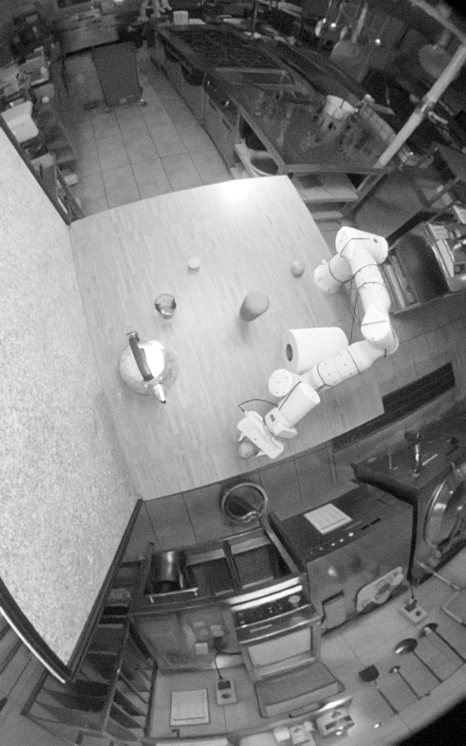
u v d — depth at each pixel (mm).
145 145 2393
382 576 1017
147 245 1277
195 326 1224
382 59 1415
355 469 1964
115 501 857
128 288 1253
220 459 1153
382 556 1040
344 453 1987
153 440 1170
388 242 1872
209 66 1555
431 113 669
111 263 1271
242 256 1260
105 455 938
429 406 1998
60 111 1678
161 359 1026
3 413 447
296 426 1161
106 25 2274
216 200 1303
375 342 716
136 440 1172
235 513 1852
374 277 753
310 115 1409
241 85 1488
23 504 400
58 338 843
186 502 1981
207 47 1662
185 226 1286
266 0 1251
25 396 547
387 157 1274
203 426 1172
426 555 1007
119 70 1858
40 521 425
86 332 1195
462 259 1169
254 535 1744
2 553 289
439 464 1168
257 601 1023
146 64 2693
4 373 489
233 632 1015
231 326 1221
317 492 1955
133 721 436
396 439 1978
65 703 456
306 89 1489
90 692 580
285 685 642
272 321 1219
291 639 795
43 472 511
